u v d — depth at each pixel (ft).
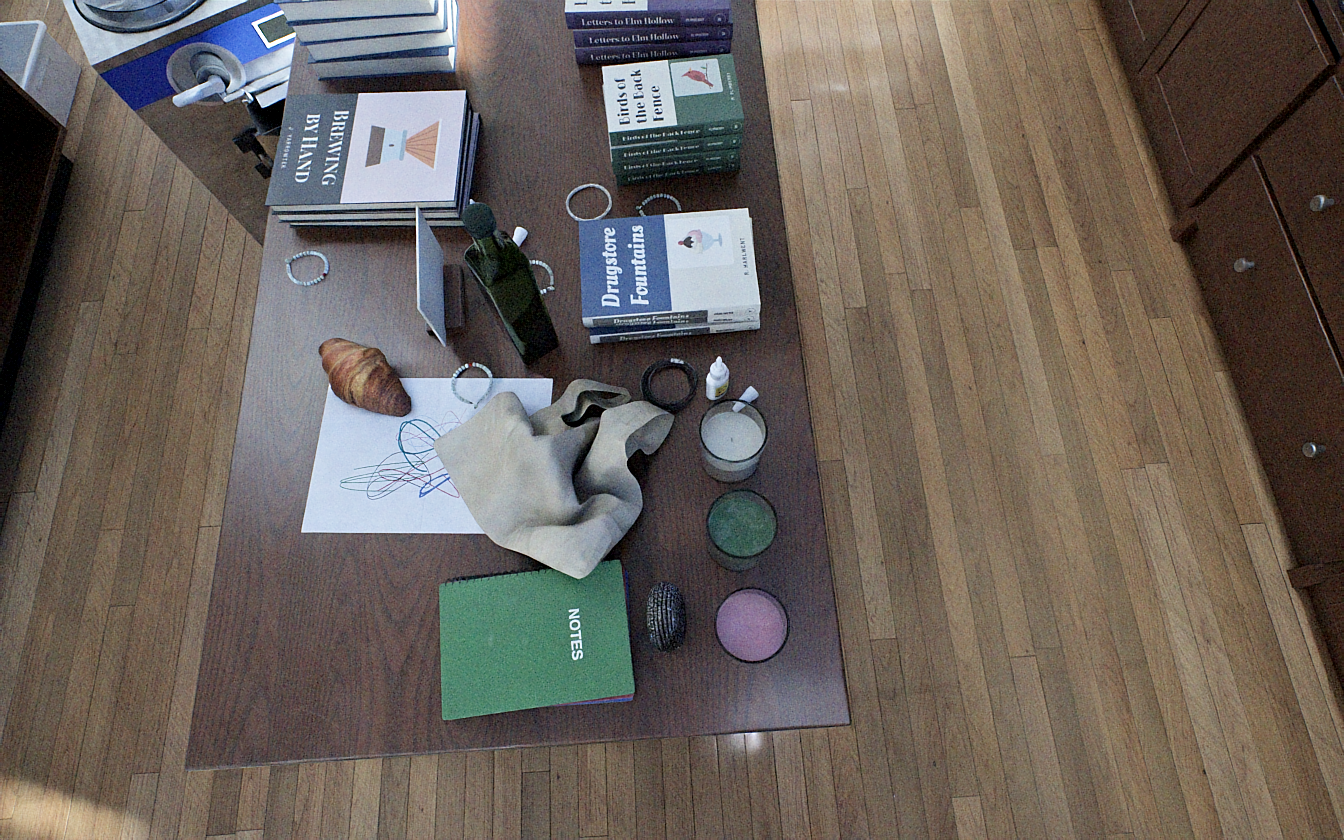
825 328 5.973
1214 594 5.208
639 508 2.889
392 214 3.327
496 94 3.685
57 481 5.638
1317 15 5.743
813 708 2.684
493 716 2.693
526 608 2.700
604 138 3.580
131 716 5.051
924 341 5.917
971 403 5.729
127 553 5.438
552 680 2.614
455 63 3.748
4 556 5.449
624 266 3.080
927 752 4.891
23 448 5.734
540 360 3.180
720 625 2.613
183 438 5.740
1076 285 6.068
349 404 3.079
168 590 5.340
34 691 5.118
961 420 5.683
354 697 2.724
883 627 5.168
